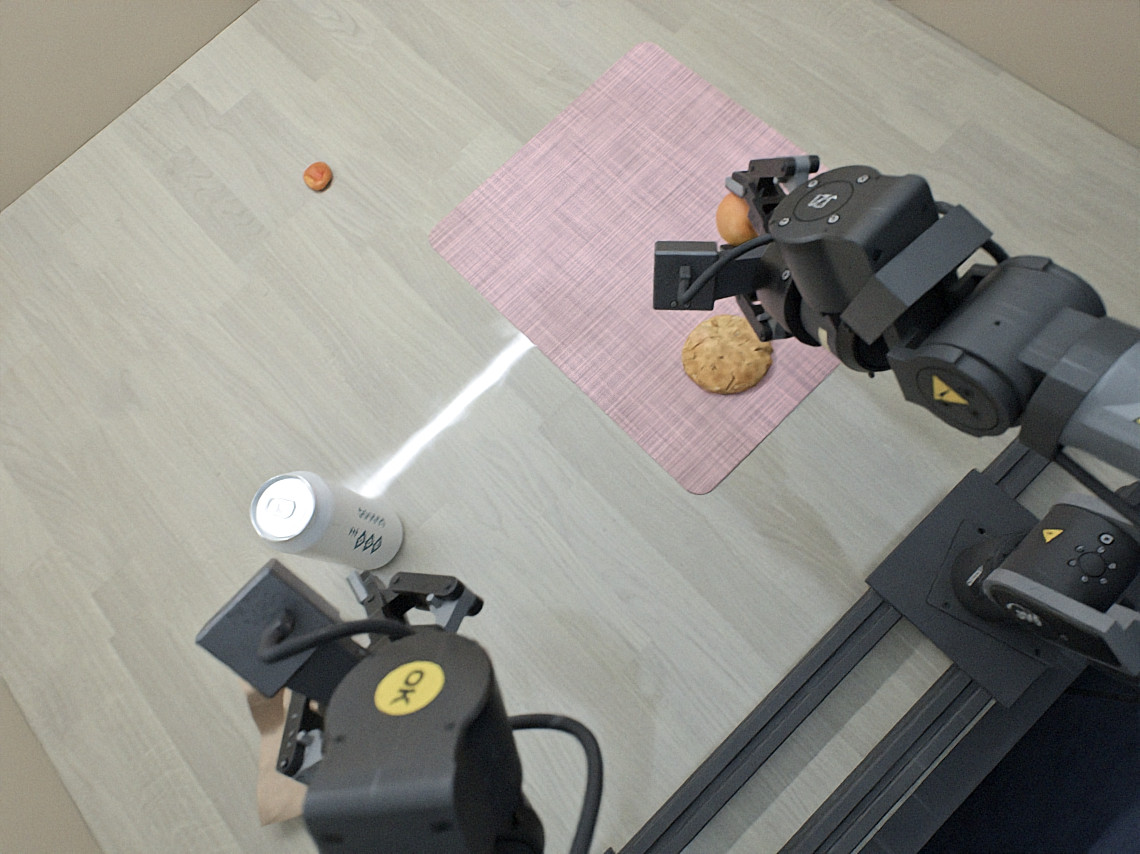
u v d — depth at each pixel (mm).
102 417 800
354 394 764
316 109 880
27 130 863
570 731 276
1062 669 601
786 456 680
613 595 666
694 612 652
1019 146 735
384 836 215
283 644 273
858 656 595
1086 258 693
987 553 529
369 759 223
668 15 844
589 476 702
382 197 830
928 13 780
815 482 669
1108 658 426
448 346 764
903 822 587
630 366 726
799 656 629
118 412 799
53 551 762
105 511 766
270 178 861
